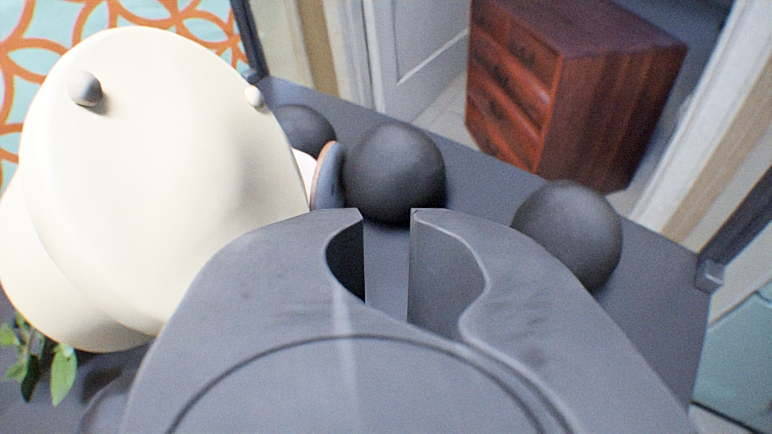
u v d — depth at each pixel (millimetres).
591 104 901
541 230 217
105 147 103
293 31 1218
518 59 980
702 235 722
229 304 52
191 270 119
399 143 268
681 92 1682
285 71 2112
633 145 1067
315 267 64
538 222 218
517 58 983
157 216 114
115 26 326
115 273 93
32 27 258
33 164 84
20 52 259
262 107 200
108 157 103
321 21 1125
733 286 498
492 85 1201
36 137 84
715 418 692
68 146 91
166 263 110
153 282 103
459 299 79
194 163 138
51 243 89
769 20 424
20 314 204
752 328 464
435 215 106
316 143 307
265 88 488
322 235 80
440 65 1638
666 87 902
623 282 247
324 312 51
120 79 116
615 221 215
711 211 713
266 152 187
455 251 81
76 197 89
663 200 799
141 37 132
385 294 267
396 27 1267
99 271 90
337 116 421
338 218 101
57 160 86
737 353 515
